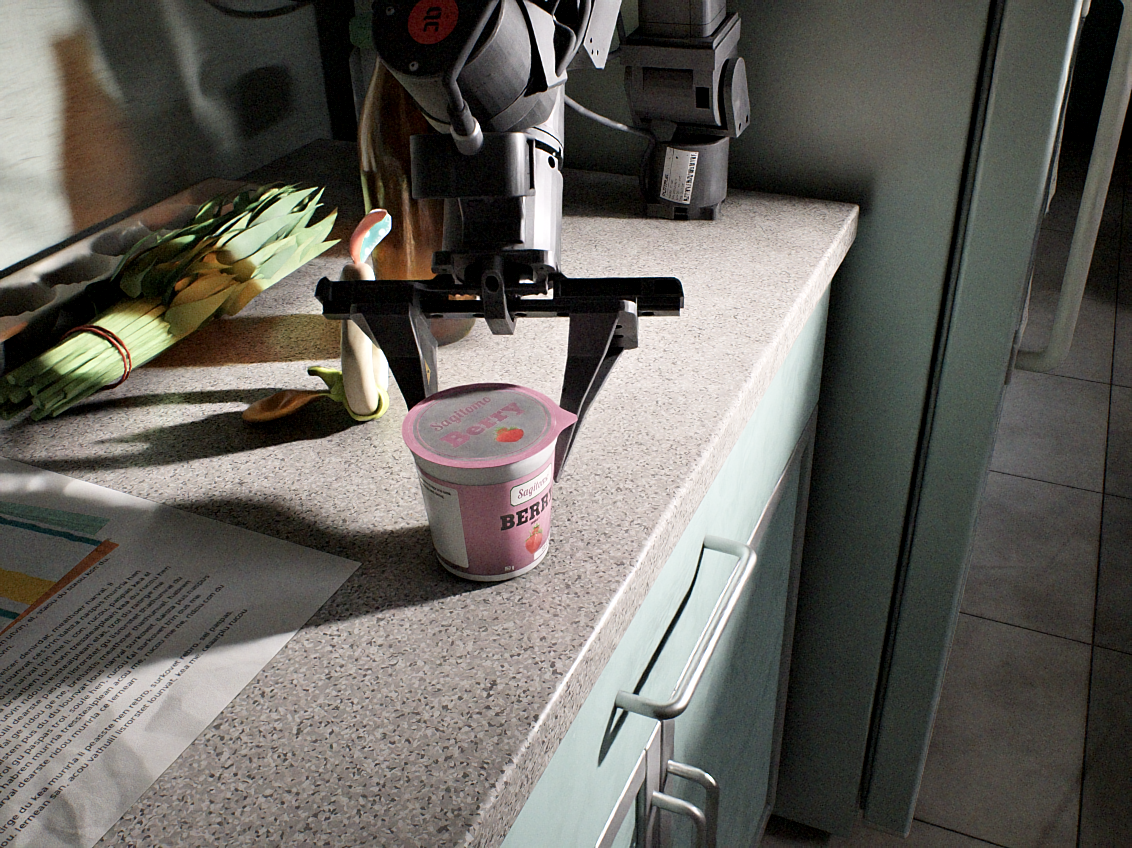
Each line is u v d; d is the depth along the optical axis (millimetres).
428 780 394
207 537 518
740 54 862
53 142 774
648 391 622
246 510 536
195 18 874
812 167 883
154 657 450
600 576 487
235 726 418
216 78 909
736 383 627
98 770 401
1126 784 1355
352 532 519
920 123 831
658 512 525
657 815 698
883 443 982
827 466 1019
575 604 471
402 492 545
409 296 501
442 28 460
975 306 885
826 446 1008
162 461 575
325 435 592
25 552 505
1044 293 2530
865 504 1022
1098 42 3294
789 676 1169
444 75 384
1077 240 853
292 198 734
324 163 977
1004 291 869
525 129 512
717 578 720
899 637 1083
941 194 851
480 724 415
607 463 562
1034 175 816
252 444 587
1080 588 1666
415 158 434
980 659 1546
